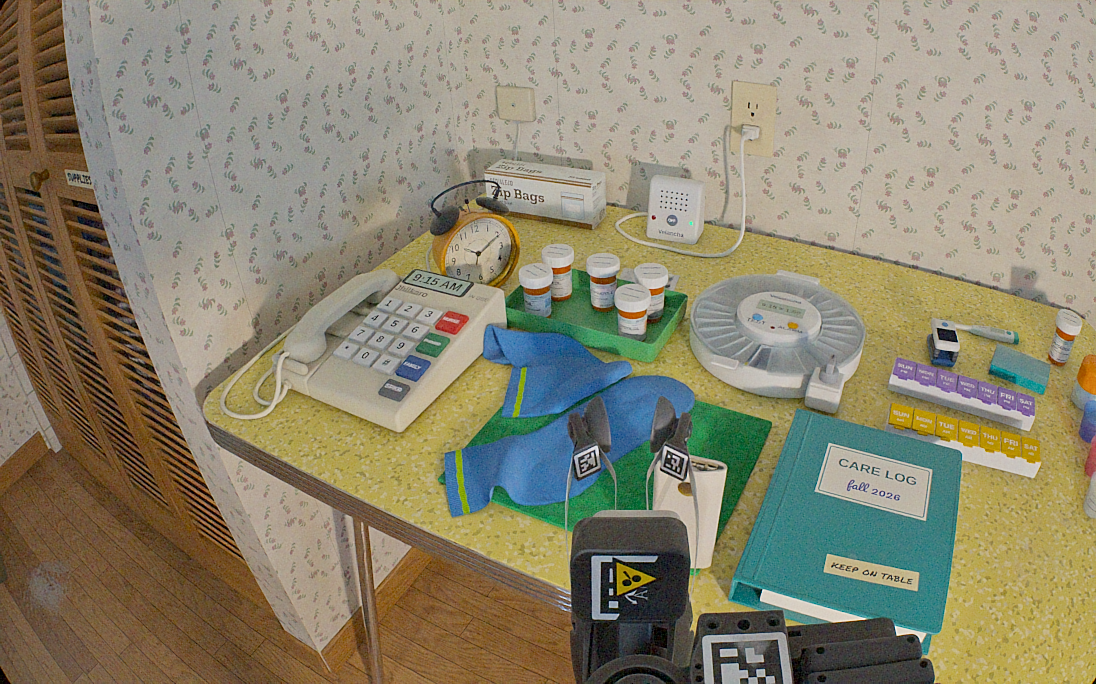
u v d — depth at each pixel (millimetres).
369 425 780
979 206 911
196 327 864
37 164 916
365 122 1055
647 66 1072
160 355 882
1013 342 821
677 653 330
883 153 954
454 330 824
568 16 1089
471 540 639
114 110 669
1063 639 455
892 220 1000
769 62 972
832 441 666
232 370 937
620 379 815
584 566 301
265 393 837
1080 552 531
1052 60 727
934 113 880
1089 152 758
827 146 995
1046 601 498
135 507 1593
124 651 1282
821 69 937
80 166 821
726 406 771
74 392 1446
